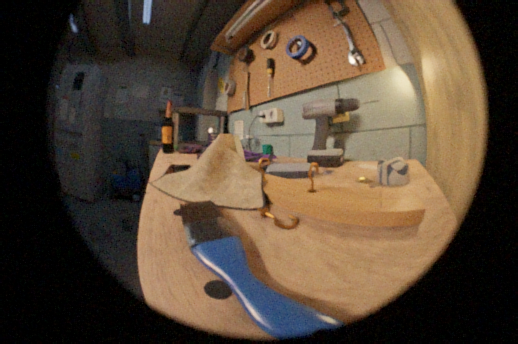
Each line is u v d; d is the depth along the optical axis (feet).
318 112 1.328
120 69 4.300
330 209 0.381
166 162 1.248
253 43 2.942
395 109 0.985
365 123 1.248
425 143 0.678
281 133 2.198
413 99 0.816
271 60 2.289
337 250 0.212
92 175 1.908
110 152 3.706
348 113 1.412
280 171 0.956
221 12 4.324
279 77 2.214
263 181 0.733
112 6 1.406
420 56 0.540
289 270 0.174
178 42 5.687
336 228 0.315
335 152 1.160
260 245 0.278
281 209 0.505
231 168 0.815
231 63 3.754
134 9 2.423
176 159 1.499
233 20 2.483
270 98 2.346
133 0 1.967
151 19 3.468
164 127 1.819
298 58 1.793
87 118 2.039
